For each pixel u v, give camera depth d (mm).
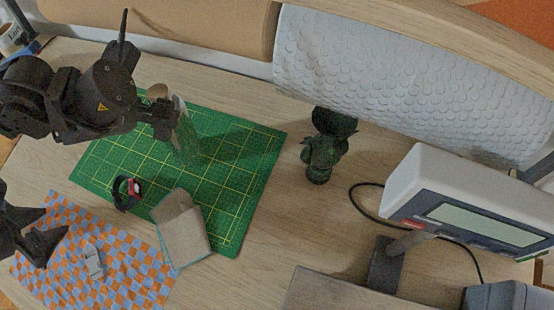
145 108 386
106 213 570
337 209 579
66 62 793
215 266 527
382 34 243
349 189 594
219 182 603
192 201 572
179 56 795
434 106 261
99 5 347
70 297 483
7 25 727
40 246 313
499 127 245
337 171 618
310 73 288
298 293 456
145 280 509
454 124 266
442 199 224
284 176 613
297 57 280
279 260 533
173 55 800
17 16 768
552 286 1230
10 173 610
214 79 738
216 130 661
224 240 547
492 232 237
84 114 267
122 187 595
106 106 265
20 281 486
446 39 134
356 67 265
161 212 570
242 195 590
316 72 285
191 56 778
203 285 510
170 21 334
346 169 620
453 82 240
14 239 314
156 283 507
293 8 256
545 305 324
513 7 118
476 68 227
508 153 261
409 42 238
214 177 608
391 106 282
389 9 134
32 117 236
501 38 124
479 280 503
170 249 537
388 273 488
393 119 299
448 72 237
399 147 646
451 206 226
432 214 251
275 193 595
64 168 618
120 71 289
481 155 288
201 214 559
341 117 459
